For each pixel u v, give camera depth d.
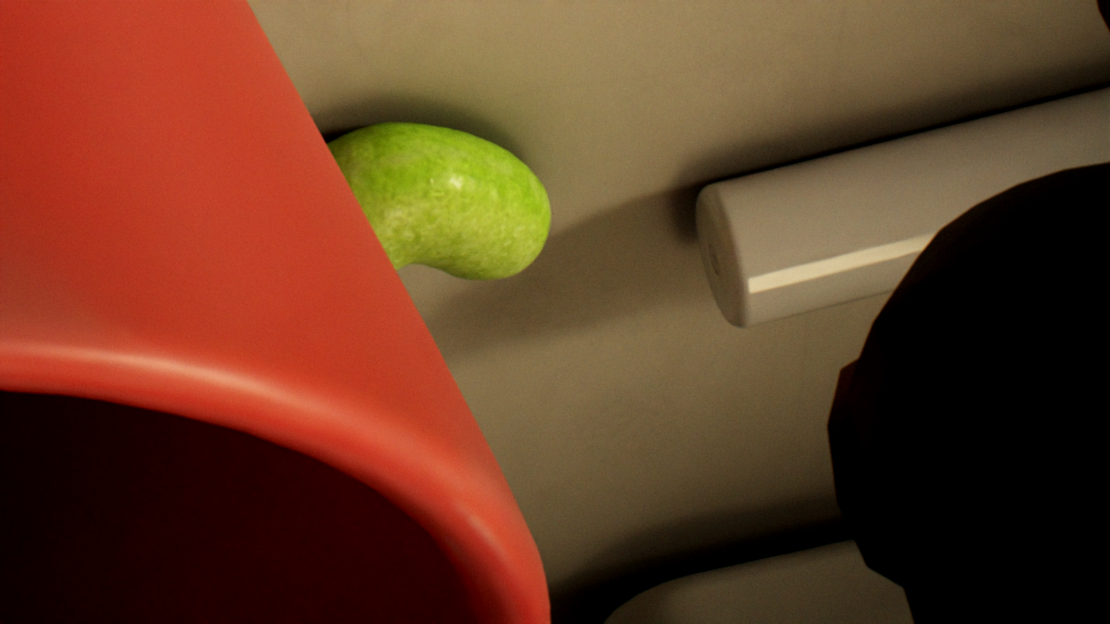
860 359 0.064
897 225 0.316
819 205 0.316
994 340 0.060
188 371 0.155
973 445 0.060
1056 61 0.324
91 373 0.152
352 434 0.162
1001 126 0.321
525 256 0.307
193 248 0.162
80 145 0.164
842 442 0.067
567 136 0.313
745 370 0.355
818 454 0.373
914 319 0.062
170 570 0.225
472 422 0.180
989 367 0.060
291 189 0.177
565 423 0.354
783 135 0.322
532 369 0.343
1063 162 0.318
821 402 0.364
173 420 0.227
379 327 0.173
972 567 0.059
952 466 0.060
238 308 0.161
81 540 0.232
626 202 0.324
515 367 0.342
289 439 0.160
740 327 0.320
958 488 0.060
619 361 0.347
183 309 0.157
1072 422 0.059
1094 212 0.061
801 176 0.319
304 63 0.294
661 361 0.349
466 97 0.304
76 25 0.173
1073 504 0.058
